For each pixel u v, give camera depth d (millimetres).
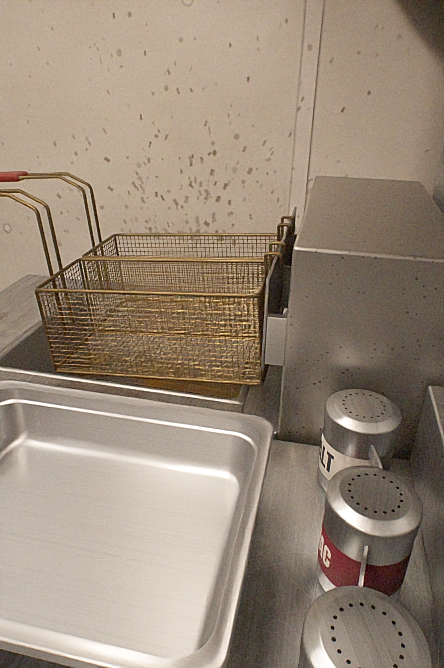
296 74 817
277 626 387
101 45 861
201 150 905
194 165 920
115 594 407
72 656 302
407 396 535
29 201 1025
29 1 854
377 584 378
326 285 498
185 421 526
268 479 527
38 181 1000
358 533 358
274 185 905
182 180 937
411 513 366
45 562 432
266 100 844
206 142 897
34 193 1014
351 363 532
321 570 411
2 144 981
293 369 550
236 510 484
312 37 789
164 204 966
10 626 318
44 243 680
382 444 461
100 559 436
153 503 493
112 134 926
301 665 296
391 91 799
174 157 921
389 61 782
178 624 386
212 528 468
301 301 512
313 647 281
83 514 480
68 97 913
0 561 433
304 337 530
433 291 478
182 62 846
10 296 935
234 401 651
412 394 533
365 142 841
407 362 517
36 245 1068
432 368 514
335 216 594
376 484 389
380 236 524
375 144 839
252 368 723
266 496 505
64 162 971
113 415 541
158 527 468
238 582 348
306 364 544
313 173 881
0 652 366
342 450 474
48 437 566
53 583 415
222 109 866
